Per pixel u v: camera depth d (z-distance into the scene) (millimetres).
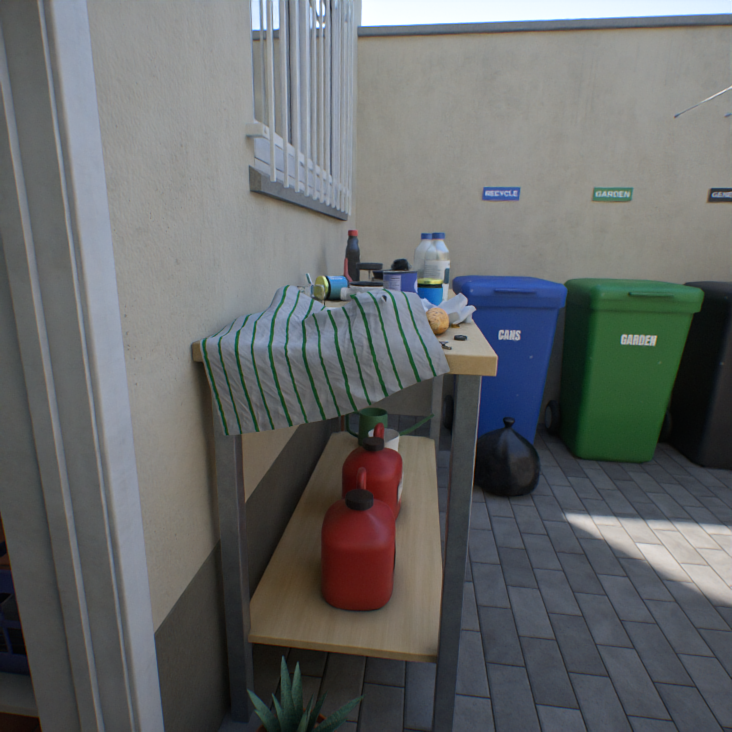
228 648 1003
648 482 2177
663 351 2164
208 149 864
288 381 810
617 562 1615
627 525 1833
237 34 968
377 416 1918
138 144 654
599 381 2243
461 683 1156
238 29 971
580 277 2667
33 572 656
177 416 797
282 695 933
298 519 1440
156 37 685
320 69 1524
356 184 2695
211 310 908
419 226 2707
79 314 555
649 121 2445
